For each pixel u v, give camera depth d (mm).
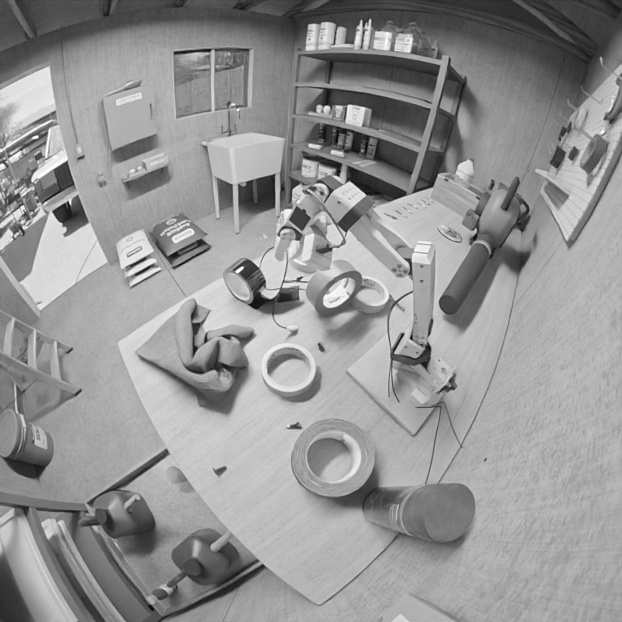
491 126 953
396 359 388
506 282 697
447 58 618
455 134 1196
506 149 978
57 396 1028
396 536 267
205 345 384
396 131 1518
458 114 1071
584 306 202
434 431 378
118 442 986
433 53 792
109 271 1804
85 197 1264
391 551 234
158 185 1758
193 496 625
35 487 550
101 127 982
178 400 379
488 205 661
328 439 367
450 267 690
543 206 758
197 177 2006
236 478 312
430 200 1039
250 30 1055
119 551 395
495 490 177
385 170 1572
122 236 1788
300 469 291
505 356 457
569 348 205
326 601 188
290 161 2023
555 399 183
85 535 372
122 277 1765
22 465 551
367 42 832
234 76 2259
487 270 720
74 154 950
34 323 1327
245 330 460
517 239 998
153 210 1888
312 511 290
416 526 150
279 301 530
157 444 1038
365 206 267
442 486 164
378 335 503
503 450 227
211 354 380
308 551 246
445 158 1381
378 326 518
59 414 960
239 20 909
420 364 384
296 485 316
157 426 342
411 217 871
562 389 179
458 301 490
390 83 1236
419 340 335
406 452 355
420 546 198
